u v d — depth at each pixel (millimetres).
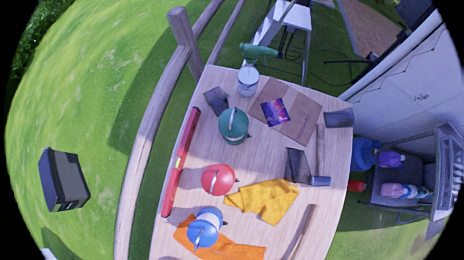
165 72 636
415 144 913
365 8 2159
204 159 549
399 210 585
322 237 446
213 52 1187
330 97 613
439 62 211
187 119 593
